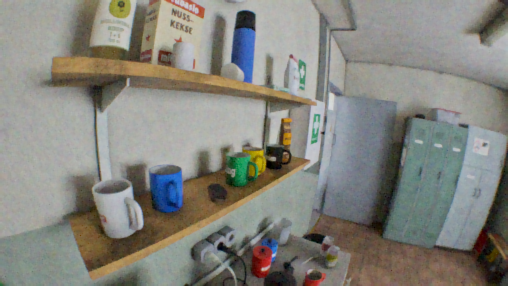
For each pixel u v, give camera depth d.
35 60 0.205
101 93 0.347
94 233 0.282
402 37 1.486
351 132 2.763
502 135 1.211
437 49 1.399
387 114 2.433
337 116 2.887
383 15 1.216
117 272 0.428
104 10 0.212
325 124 1.539
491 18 0.463
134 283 0.478
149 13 0.332
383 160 2.546
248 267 0.906
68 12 0.232
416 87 2.269
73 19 0.248
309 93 1.500
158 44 0.341
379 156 2.573
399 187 2.210
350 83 2.866
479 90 1.602
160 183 0.391
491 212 1.541
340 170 2.926
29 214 0.226
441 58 1.560
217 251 0.749
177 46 0.327
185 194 0.515
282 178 0.729
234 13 0.658
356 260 2.000
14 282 0.145
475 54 1.039
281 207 1.405
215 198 0.500
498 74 1.047
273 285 0.567
